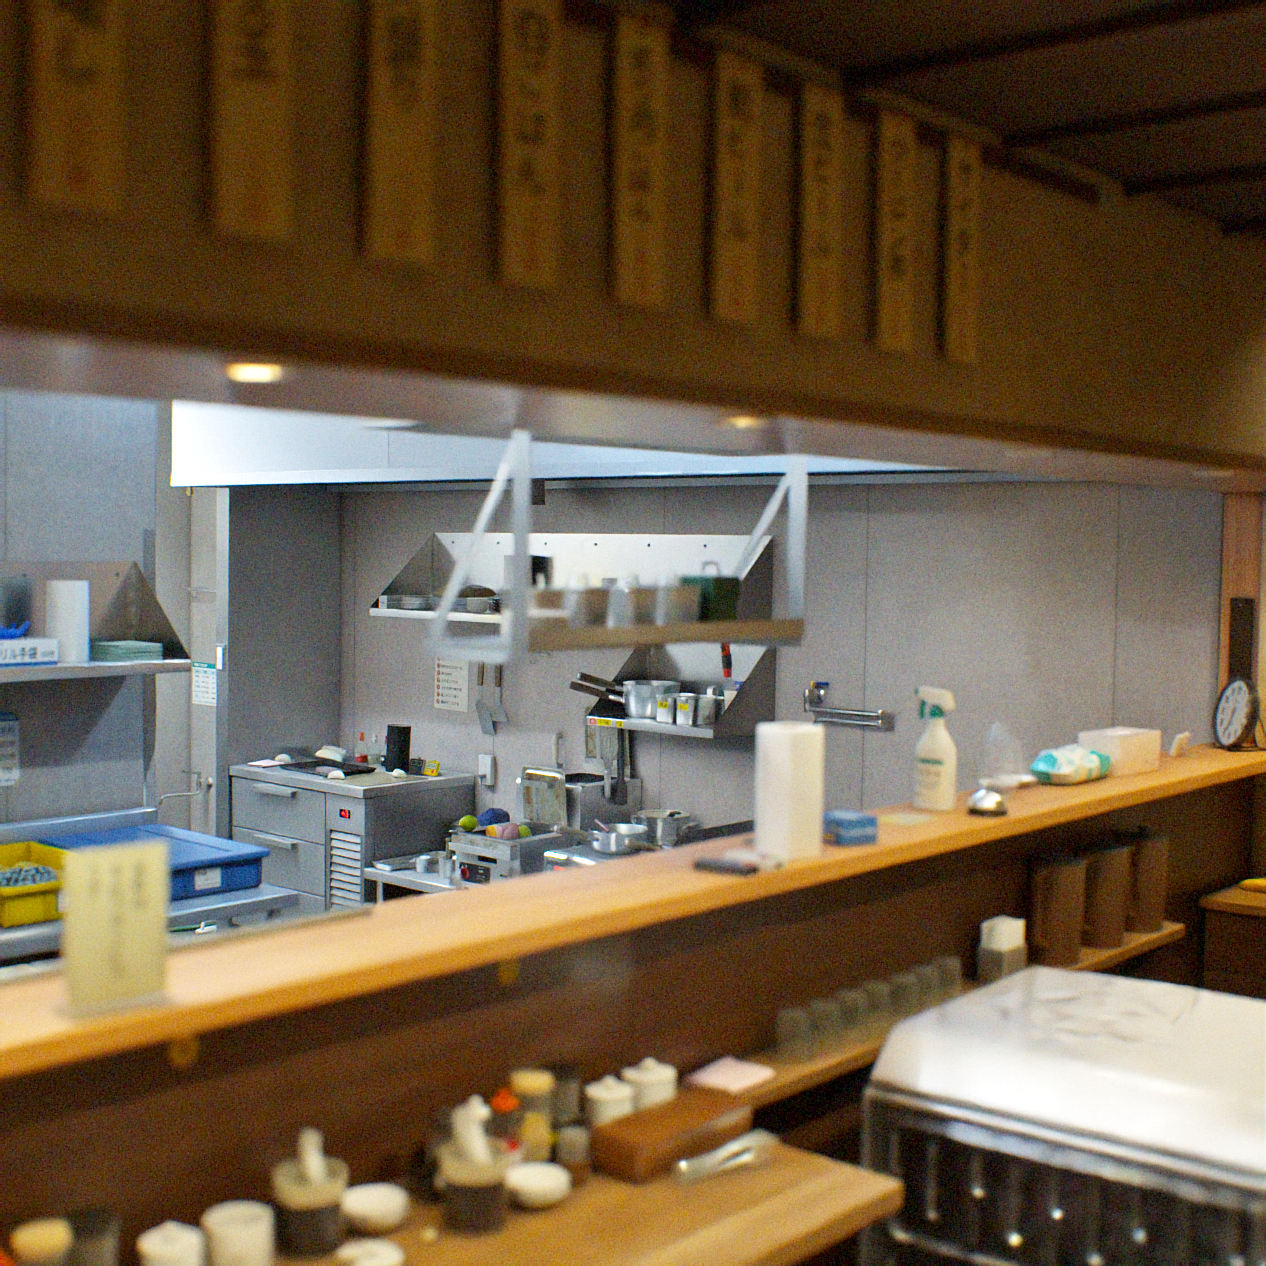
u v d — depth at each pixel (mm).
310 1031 2251
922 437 2675
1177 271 3238
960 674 5453
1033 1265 2593
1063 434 2912
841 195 2384
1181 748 4493
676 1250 2152
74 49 1467
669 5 2087
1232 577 4812
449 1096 2448
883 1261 2752
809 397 2346
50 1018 1884
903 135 2460
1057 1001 2961
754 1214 2273
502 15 1855
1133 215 3084
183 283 1587
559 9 1917
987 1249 2643
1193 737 4929
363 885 6598
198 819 8389
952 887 3491
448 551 7085
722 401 2202
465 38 1838
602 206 2015
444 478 5871
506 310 1904
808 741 2923
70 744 4899
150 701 5092
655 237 2058
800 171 2286
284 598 7353
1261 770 4416
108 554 4966
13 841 4718
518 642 2757
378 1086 2345
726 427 2522
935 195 2570
